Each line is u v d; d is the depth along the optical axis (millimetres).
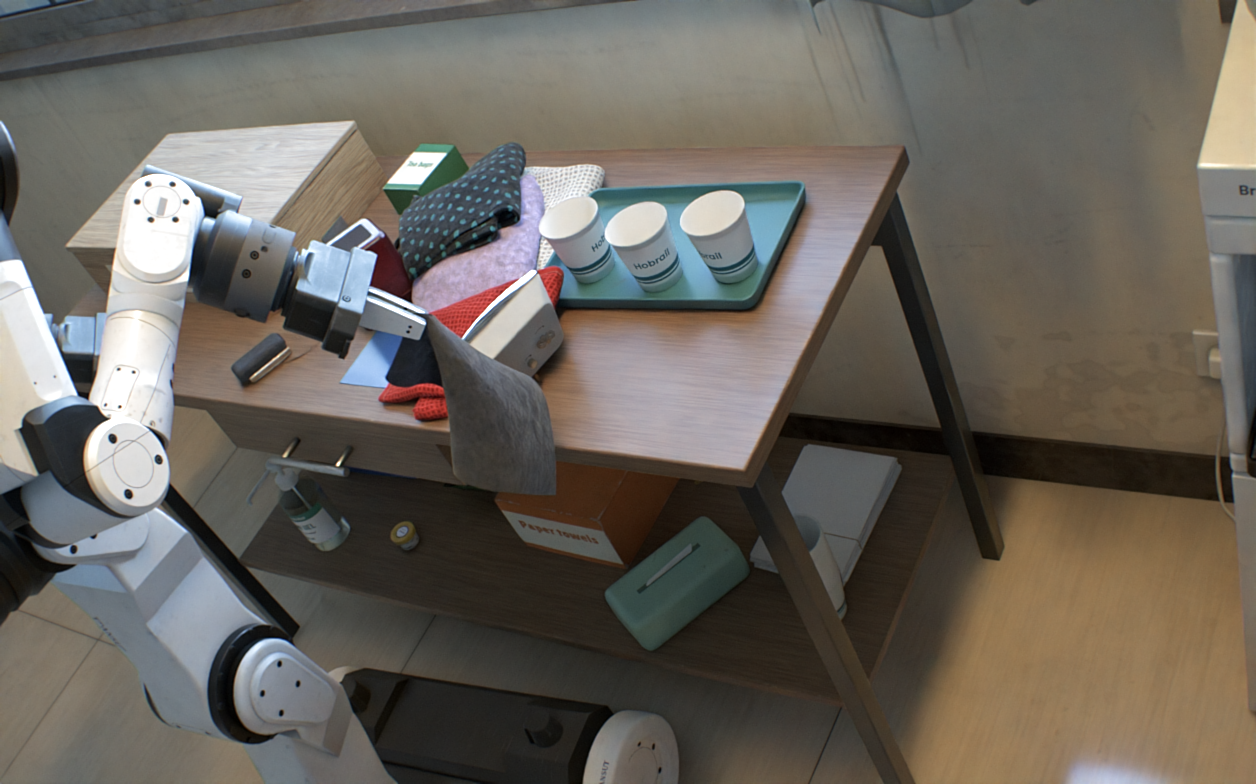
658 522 2064
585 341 1541
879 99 1688
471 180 1698
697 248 1480
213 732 1517
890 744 1734
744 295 1485
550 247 1665
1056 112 1576
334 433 1692
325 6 2061
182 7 2268
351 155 1912
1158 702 1774
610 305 1554
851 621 1803
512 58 1929
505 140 2077
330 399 1653
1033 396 1981
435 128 2130
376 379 1643
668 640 1899
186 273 1137
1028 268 1791
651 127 1913
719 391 1400
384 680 2057
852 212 1520
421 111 2112
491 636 2331
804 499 1945
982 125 1644
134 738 2485
